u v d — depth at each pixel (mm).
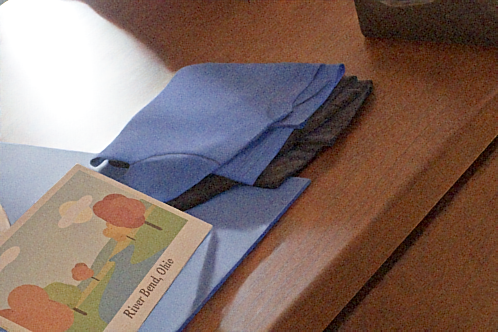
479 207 682
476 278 696
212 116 705
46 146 798
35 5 1131
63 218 588
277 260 577
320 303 555
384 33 788
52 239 571
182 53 886
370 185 617
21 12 1123
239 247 593
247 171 649
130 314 539
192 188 657
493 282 717
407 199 608
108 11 1041
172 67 865
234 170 652
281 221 610
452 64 725
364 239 579
